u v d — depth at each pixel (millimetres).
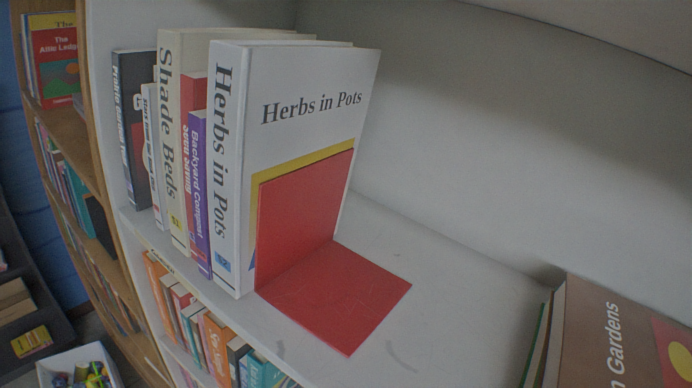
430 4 343
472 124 369
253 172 230
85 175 438
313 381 231
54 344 1233
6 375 1004
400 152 437
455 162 397
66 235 1024
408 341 279
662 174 262
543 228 358
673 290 280
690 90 223
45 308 1119
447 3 332
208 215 259
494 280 371
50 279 1279
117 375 1275
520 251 384
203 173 261
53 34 557
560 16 215
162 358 615
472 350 277
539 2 189
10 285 1082
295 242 318
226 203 236
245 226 251
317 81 239
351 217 440
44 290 1189
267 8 405
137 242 410
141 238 338
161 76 233
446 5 334
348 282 331
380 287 332
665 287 285
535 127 328
